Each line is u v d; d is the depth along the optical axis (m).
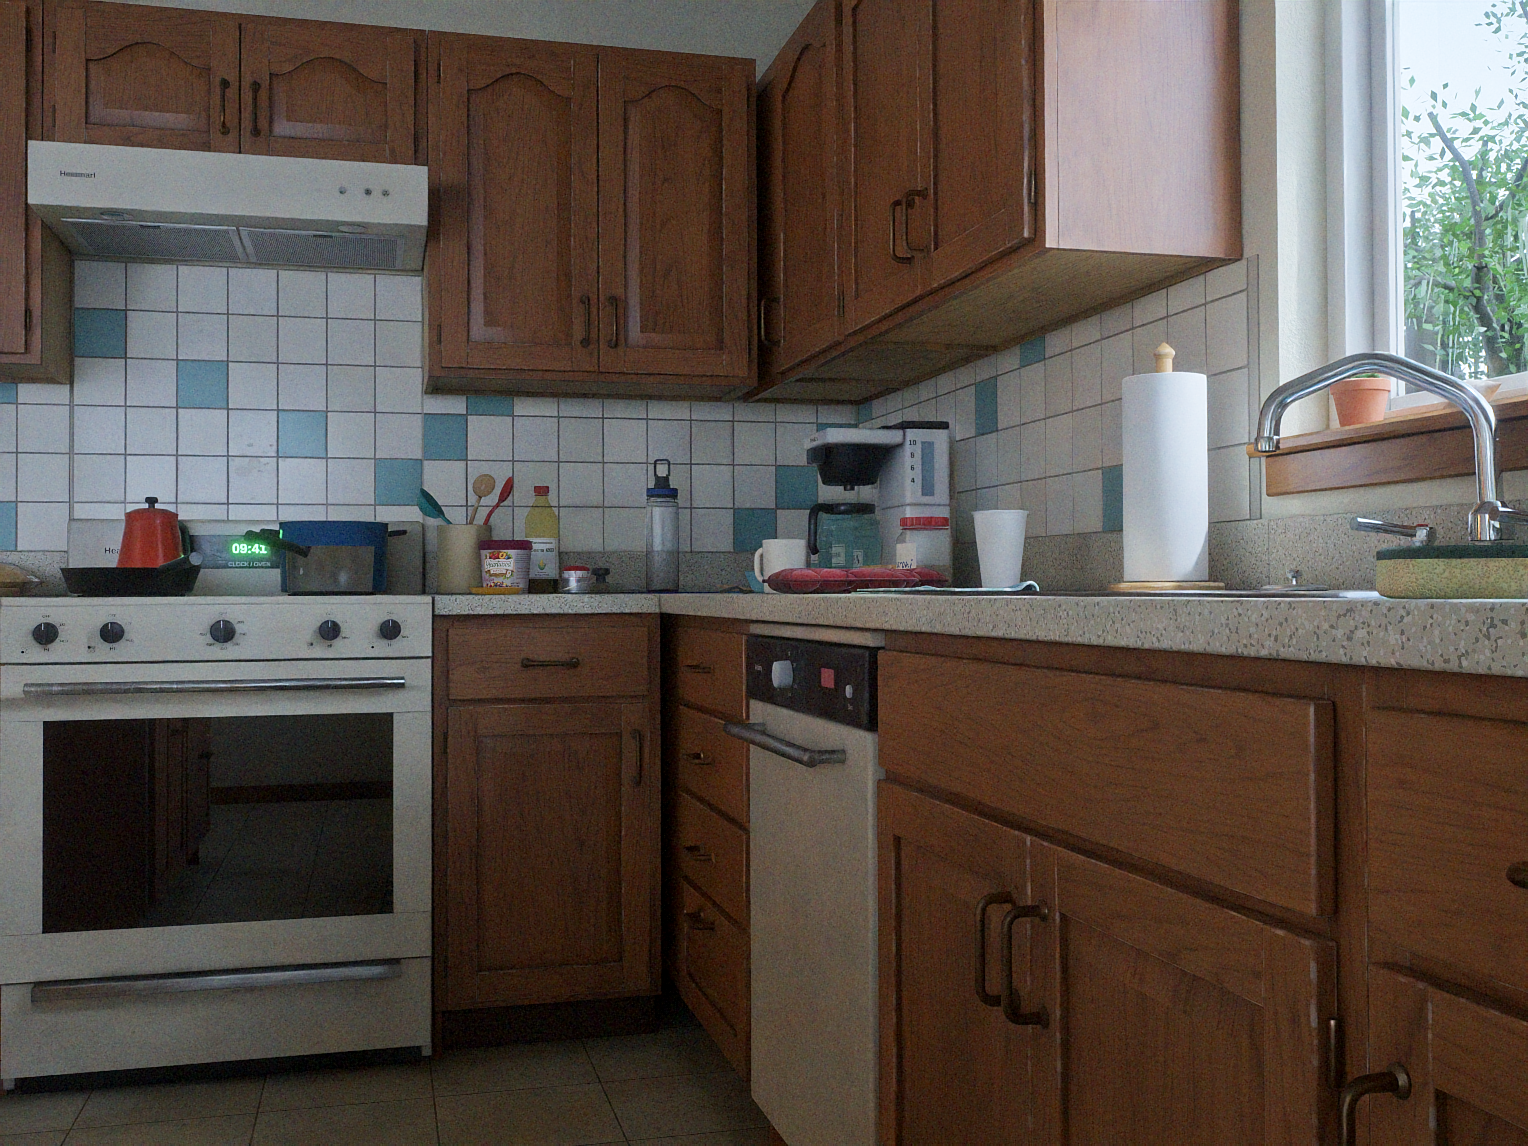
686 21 3.657
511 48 3.223
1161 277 2.269
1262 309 2.046
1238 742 1.031
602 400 3.584
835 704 1.925
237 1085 2.766
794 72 3.172
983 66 2.171
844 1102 1.902
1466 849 0.814
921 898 1.634
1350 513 1.830
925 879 1.622
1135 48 2.051
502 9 3.544
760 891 2.317
